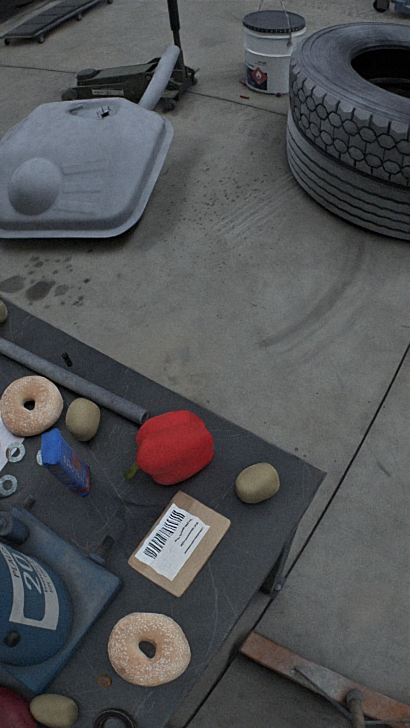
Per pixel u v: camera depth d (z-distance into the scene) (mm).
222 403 1570
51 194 1815
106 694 470
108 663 489
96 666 488
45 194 1804
